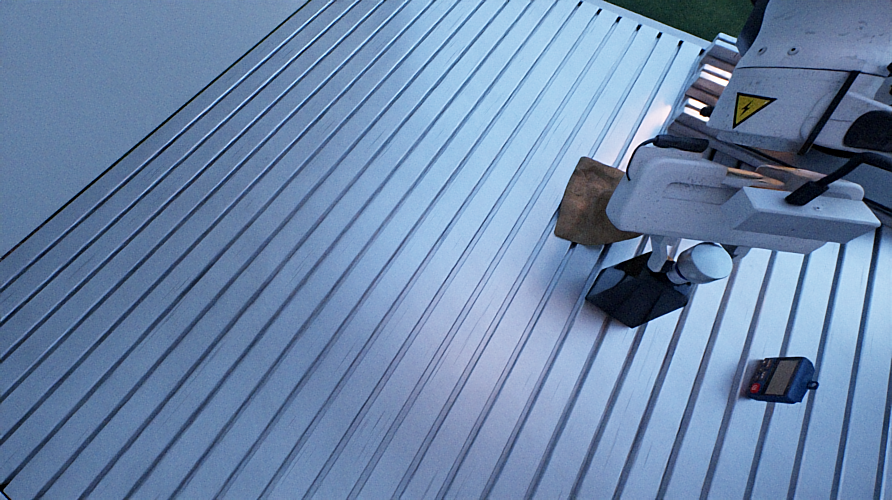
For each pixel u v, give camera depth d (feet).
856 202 0.764
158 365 1.472
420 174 1.808
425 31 2.200
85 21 1.434
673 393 1.421
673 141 0.907
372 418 1.372
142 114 1.797
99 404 1.378
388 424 1.365
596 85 2.047
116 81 1.629
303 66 2.074
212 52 1.938
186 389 1.402
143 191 1.742
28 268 1.605
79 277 1.571
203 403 1.403
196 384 1.410
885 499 1.293
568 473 1.311
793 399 1.248
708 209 0.959
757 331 1.519
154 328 1.492
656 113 1.974
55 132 1.535
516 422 1.373
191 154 1.857
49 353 1.468
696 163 0.899
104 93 1.614
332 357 1.456
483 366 1.450
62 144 1.578
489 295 1.564
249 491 1.276
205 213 1.700
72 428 1.345
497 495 1.282
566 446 1.344
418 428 1.361
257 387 1.436
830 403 1.414
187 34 1.783
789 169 0.958
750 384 1.437
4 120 1.381
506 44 2.166
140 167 1.801
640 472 1.315
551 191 1.772
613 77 2.073
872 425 1.386
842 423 1.387
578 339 1.497
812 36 0.710
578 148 1.875
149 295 1.544
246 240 1.649
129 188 1.747
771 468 1.325
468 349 1.475
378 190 1.798
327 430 1.354
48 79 1.429
